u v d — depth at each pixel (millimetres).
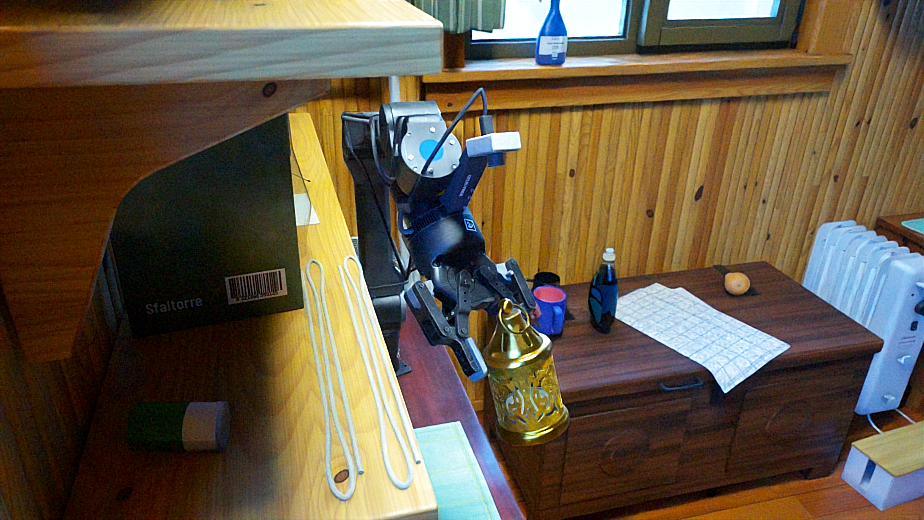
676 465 1866
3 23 274
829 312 1982
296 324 639
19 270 378
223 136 375
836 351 1825
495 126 1905
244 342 611
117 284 671
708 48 2071
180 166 564
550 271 2172
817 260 2338
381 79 1766
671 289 2073
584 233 2143
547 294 1887
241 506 445
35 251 376
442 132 654
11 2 328
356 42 306
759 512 1965
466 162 636
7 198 360
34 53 275
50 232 374
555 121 1947
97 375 569
